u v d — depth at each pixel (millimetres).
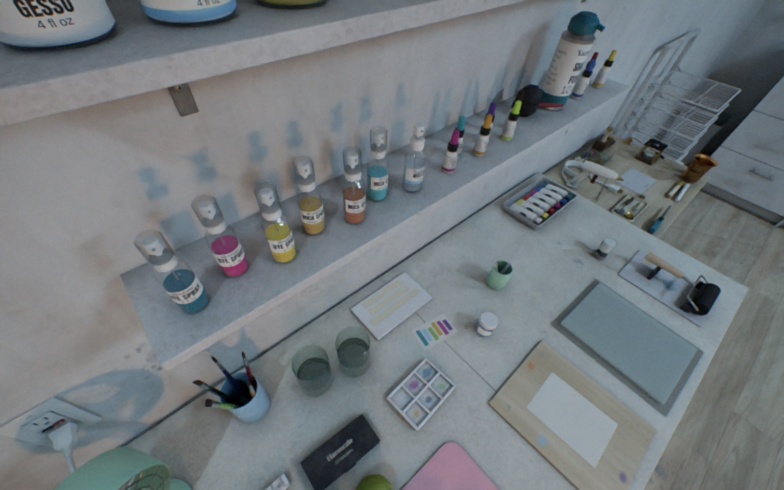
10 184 311
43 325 409
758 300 1917
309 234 494
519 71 772
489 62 677
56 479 585
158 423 680
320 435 662
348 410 695
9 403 441
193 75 218
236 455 635
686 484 1319
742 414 1502
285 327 777
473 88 695
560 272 957
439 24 532
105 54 200
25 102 176
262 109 426
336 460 621
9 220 326
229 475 614
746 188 2342
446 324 833
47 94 179
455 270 946
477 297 890
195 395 706
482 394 727
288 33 241
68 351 452
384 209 536
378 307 848
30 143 303
